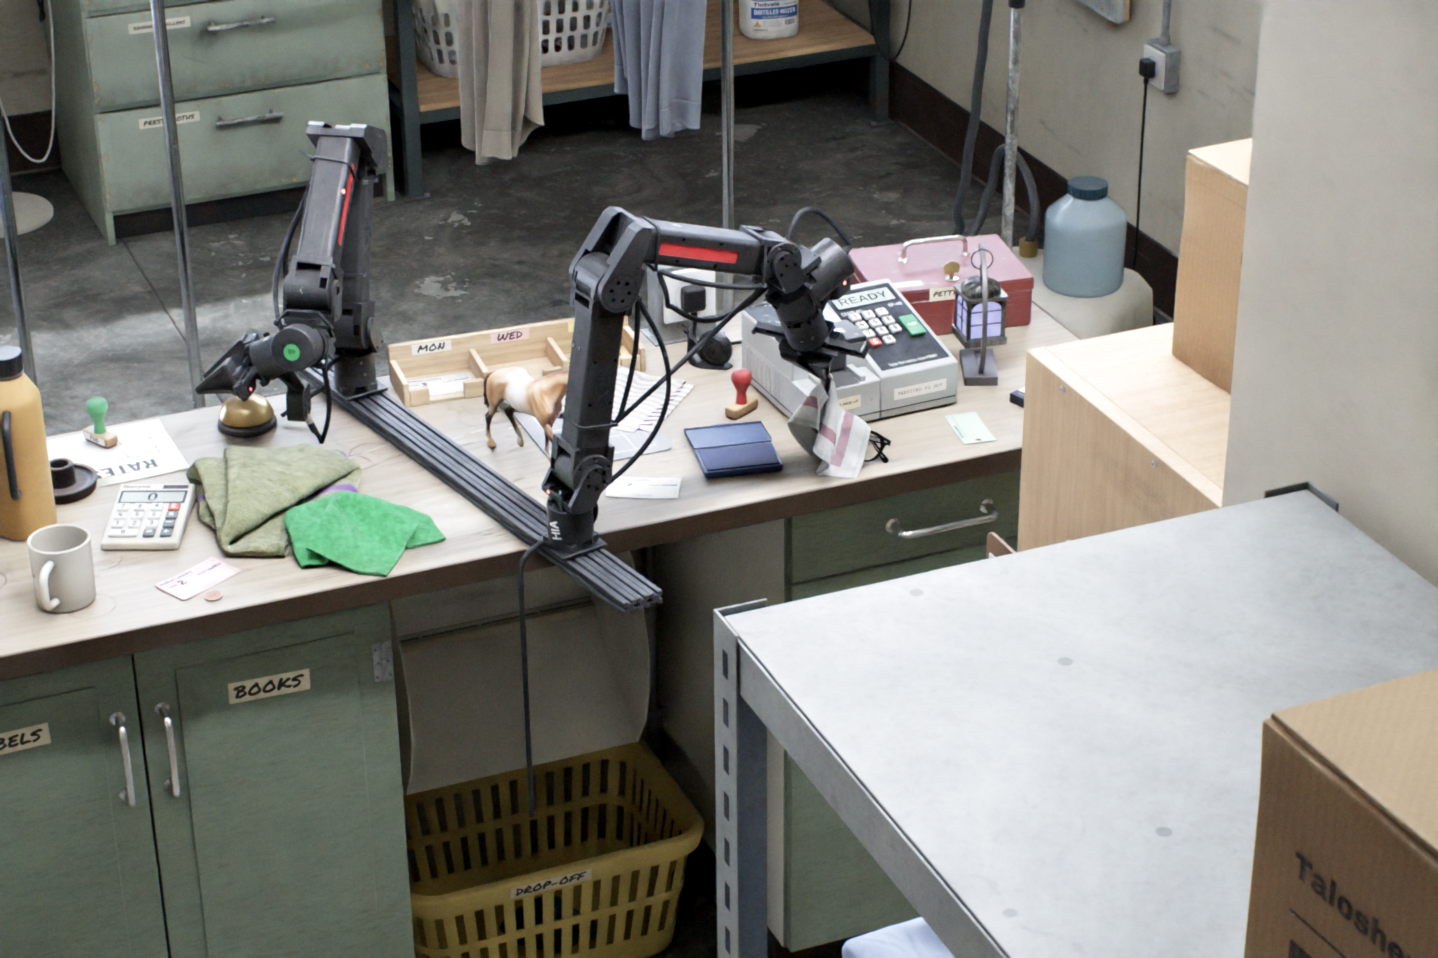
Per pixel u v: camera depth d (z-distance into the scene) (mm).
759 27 7673
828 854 4315
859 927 4403
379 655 3852
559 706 4520
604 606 4550
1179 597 1911
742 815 1981
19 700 3675
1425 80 1854
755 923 2029
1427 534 1951
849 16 7918
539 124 5616
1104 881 1627
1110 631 1873
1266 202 2060
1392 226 1920
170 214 7203
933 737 1763
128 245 7140
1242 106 6205
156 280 6944
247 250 7102
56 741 3719
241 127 7115
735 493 3973
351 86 7179
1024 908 1605
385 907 4041
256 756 3847
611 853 4370
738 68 7587
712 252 3704
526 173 7537
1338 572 1938
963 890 1621
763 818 1990
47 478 3864
